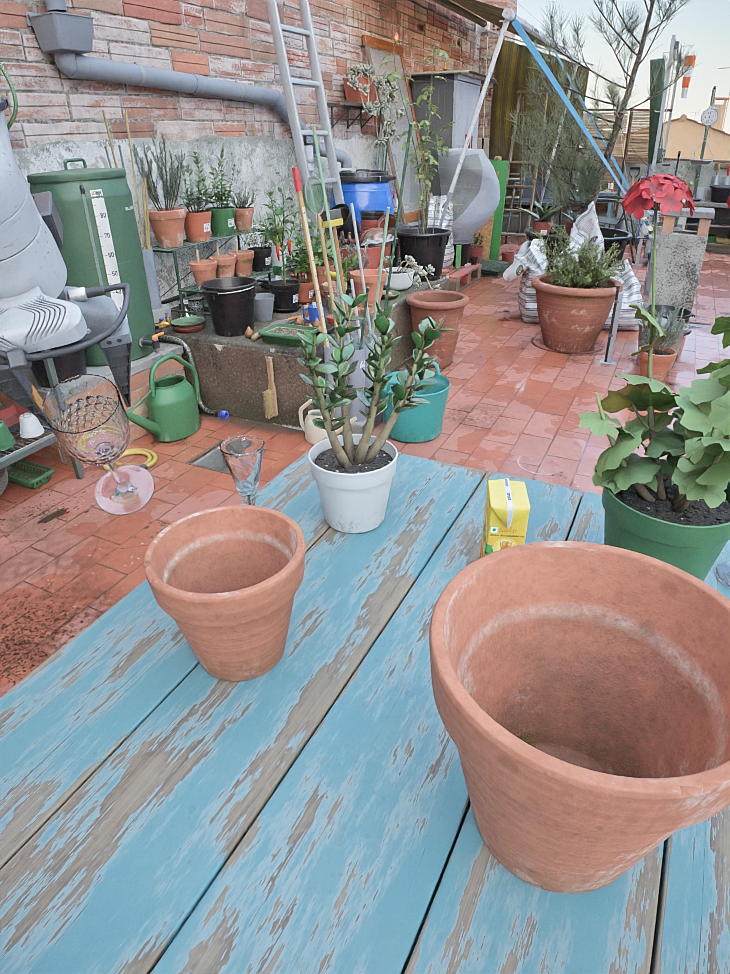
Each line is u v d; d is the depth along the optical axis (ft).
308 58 13.097
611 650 1.435
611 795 0.872
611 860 1.094
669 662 1.329
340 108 14.756
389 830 1.412
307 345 1.965
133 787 1.513
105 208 7.751
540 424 9.381
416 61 17.862
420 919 1.240
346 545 2.425
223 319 9.228
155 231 9.727
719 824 1.393
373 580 2.232
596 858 1.085
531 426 9.319
